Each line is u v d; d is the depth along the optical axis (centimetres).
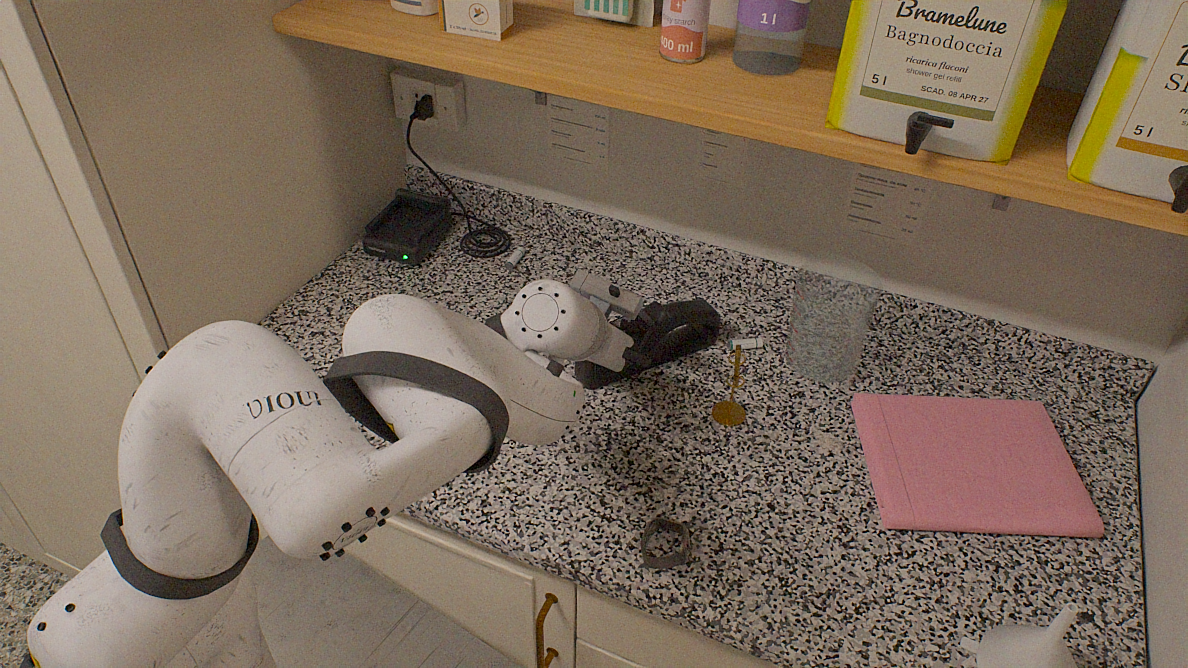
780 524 101.1
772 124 92.2
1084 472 108.6
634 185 134.5
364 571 111.1
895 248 122.4
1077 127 85.6
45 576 195.1
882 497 101.8
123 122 96.5
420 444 57.5
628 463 107.6
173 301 110.8
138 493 56.2
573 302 88.0
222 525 59.9
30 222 104.4
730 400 112.7
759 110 94.5
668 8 100.3
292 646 102.9
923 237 119.7
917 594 94.4
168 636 63.1
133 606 61.6
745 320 129.9
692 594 93.6
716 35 110.7
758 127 92.9
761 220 128.8
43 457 149.3
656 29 111.7
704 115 94.7
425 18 112.4
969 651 89.3
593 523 100.4
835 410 115.8
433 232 139.9
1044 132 92.4
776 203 126.0
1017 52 79.3
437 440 58.3
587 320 91.8
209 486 58.8
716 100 96.1
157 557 59.0
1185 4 71.9
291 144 122.7
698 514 101.9
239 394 55.1
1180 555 90.9
